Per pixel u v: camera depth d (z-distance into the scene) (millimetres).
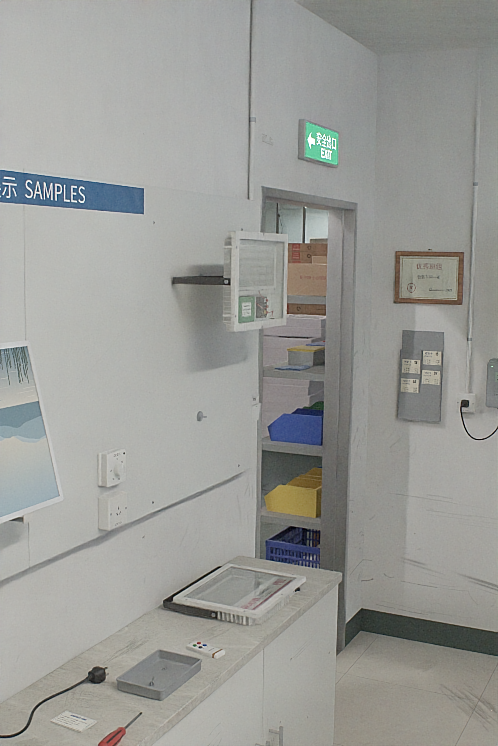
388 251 4388
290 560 5258
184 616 2726
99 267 2347
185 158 2786
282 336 9212
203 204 2810
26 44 2105
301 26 3497
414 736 3606
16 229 2052
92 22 2323
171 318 2685
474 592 4374
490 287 4197
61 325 2222
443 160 4230
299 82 3514
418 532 4465
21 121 2109
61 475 2260
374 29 3830
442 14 3567
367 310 4409
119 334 2449
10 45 2057
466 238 4221
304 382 8846
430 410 4345
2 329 2033
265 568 3162
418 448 4423
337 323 4232
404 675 4147
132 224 2469
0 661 2166
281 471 8127
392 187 4347
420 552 4471
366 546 4590
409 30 3833
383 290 4418
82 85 2305
